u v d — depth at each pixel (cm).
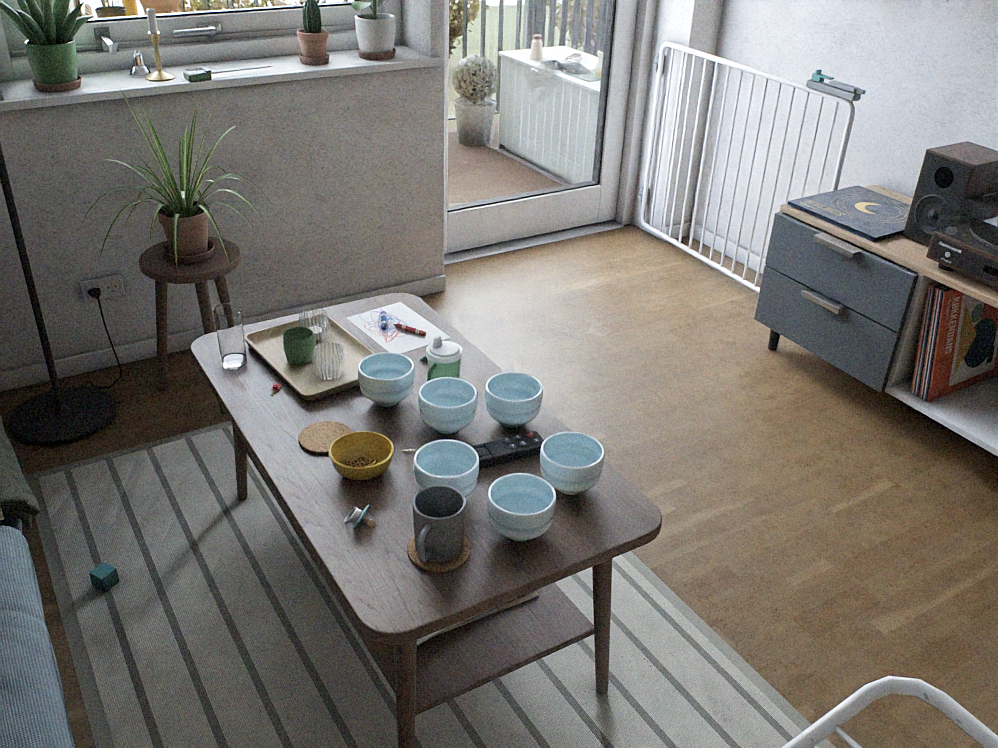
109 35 254.7
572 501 156.4
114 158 246.6
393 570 140.6
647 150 364.8
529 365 281.1
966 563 210.4
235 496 221.8
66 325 260.8
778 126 322.4
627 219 382.5
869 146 292.4
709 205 362.2
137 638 182.5
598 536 148.9
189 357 278.4
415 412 178.2
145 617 187.4
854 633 190.8
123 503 218.0
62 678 174.0
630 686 176.6
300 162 274.9
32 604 135.3
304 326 205.2
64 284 255.2
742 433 253.3
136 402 256.3
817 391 273.7
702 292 329.6
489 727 167.5
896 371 251.6
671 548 211.8
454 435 172.0
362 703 171.1
